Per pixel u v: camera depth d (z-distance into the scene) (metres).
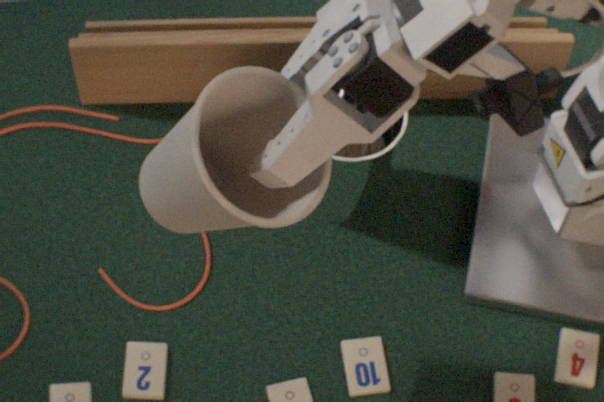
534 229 0.782
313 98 0.507
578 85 0.669
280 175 0.531
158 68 0.813
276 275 0.774
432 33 0.490
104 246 0.782
